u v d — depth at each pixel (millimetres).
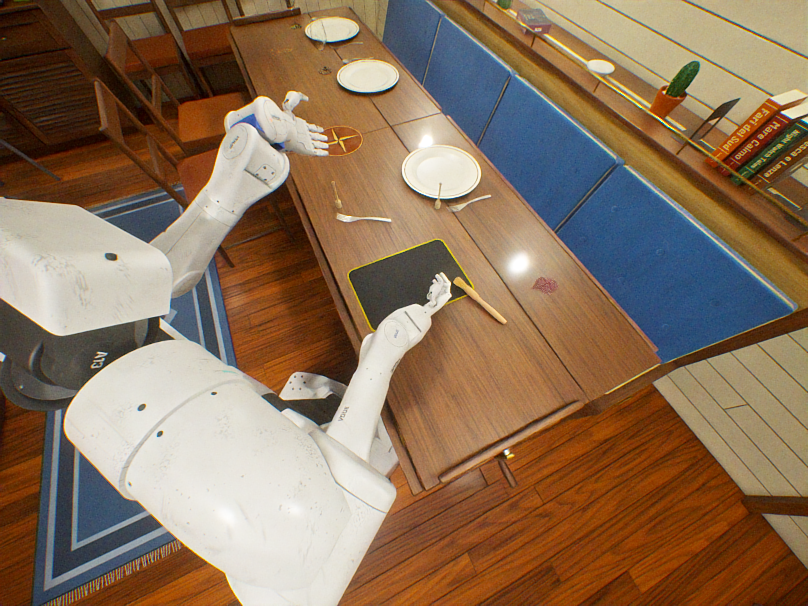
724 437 1323
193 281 627
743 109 965
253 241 1963
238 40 1695
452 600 1152
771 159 818
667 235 1002
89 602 1145
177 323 1683
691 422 1426
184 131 1734
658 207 1005
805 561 1193
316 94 1440
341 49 1647
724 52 958
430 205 1103
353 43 1661
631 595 1159
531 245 1020
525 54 1340
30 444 1400
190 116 1802
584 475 1348
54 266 157
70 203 2119
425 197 1122
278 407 621
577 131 1172
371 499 212
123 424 183
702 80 1028
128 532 1242
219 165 529
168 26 2279
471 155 1236
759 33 878
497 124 1490
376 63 1548
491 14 1444
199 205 546
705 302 957
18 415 1460
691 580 1180
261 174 555
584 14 1285
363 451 472
